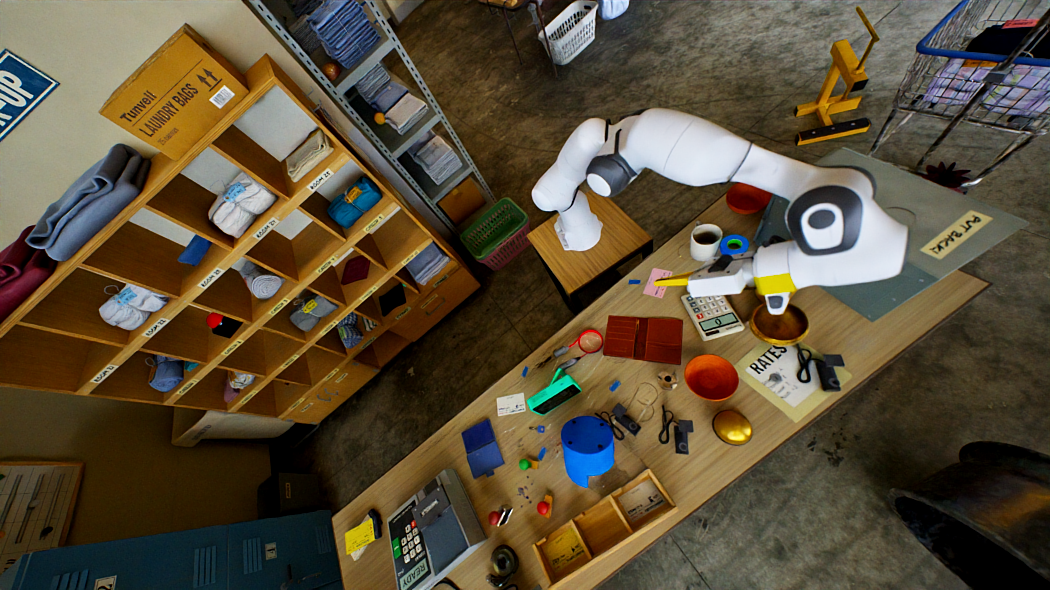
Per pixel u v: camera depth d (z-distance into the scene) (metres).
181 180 1.431
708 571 1.354
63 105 1.189
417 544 0.888
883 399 1.359
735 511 1.398
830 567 1.226
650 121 0.605
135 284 1.307
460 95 3.951
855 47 2.088
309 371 2.288
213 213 1.341
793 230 0.524
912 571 1.147
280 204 1.403
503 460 0.983
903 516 1.160
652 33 2.971
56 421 1.651
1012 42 1.291
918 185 0.659
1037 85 1.182
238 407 1.985
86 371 1.500
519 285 2.377
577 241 1.264
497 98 3.580
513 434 1.008
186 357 1.624
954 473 1.013
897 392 1.351
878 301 0.719
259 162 1.394
